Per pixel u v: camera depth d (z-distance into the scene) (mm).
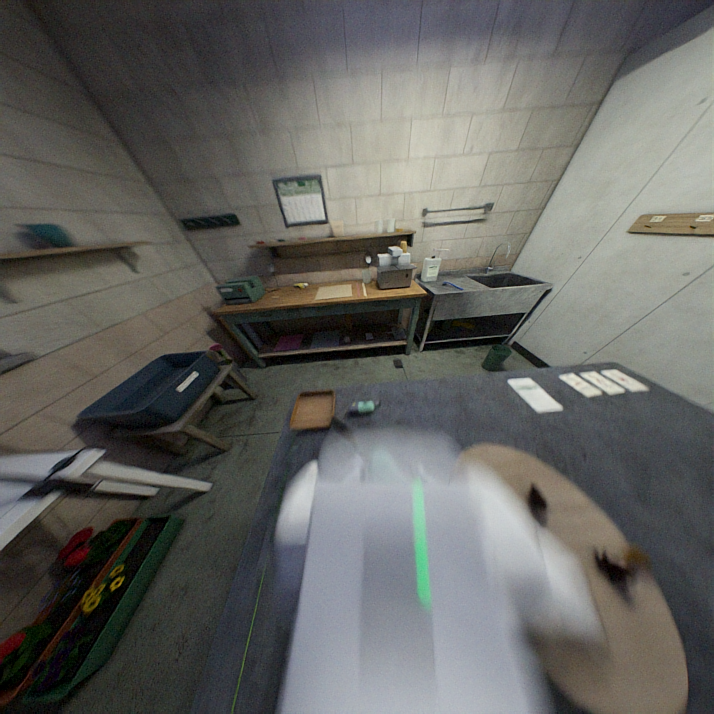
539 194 1533
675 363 1000
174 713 607
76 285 935
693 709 218
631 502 375
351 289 1729
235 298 1708
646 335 1095
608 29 1000
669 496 378
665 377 1038
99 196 1052
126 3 873
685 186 921
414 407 609
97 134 1066
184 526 1009
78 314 934
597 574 279
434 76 1080
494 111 1191
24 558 729
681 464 421
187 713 606
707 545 321
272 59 1007
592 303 1338
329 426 560
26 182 813
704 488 383
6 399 723
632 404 555
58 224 823
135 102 1078
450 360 1995
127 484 1018
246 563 348
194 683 647
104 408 954
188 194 1393
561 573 84
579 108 1202
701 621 263
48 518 792
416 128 1225
